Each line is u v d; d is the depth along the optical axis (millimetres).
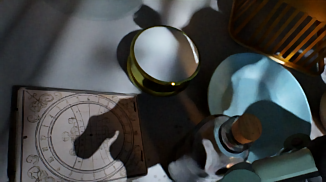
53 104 160
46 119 153
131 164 180
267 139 260
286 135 270
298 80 328
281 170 77
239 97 267
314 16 274
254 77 288
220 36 300
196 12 299
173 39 223
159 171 203
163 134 217
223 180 77
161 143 213
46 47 206
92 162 162
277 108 285
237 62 273
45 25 213
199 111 243
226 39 302
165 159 209
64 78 201
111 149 174
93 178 158
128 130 189
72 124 163
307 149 81
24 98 150
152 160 204
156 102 227
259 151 245
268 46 308
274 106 284
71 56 212
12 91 182
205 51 279
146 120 216
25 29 205
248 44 302
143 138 208
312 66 354
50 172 144
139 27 254
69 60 209
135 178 184
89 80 209
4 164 162
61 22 221
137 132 194
